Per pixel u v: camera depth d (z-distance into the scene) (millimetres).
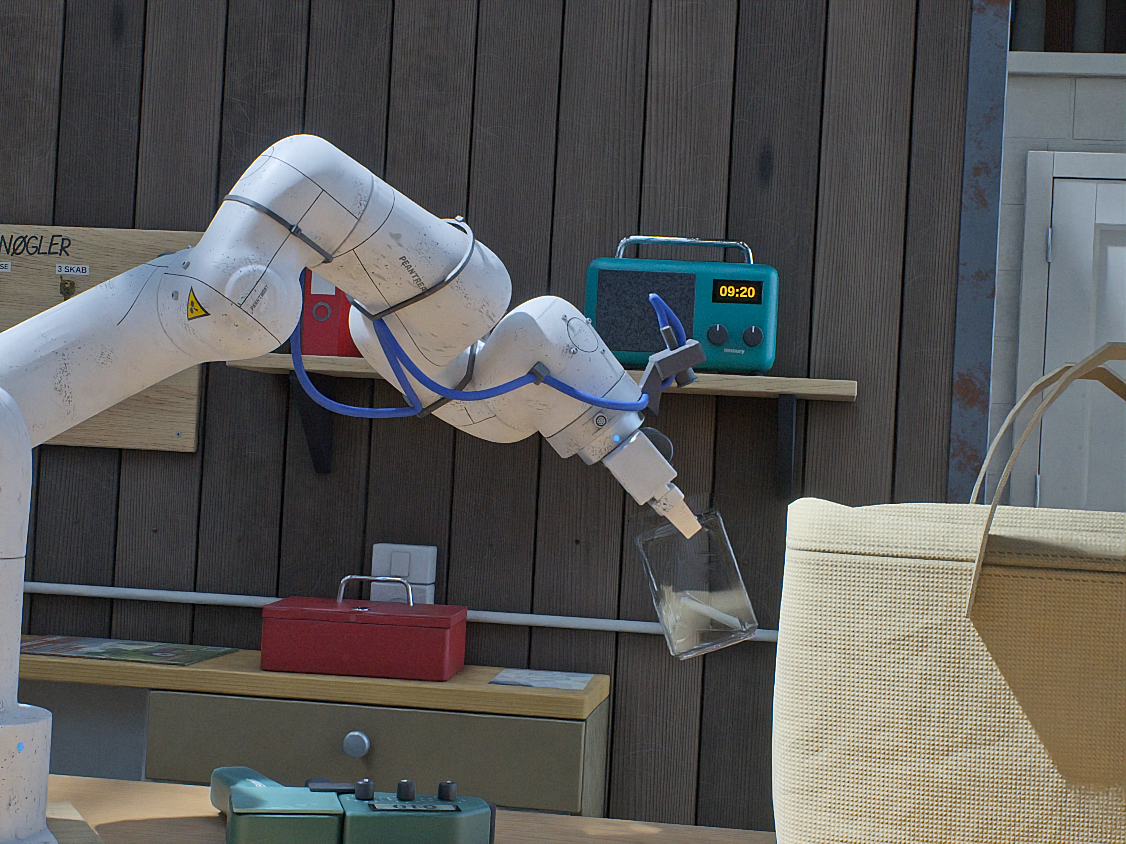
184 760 2479
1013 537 993
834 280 2638
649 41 2697
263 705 2466
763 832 1375
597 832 1342
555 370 1353
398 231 1287
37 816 1167
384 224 1281
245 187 1256
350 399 2729
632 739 2662
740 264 2540
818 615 1014
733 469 2651
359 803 1213
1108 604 984
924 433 2614
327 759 2452
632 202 2680
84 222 2792
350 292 1310
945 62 2623
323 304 2546
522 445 2693
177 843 1234
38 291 2781
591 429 1363
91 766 2759
